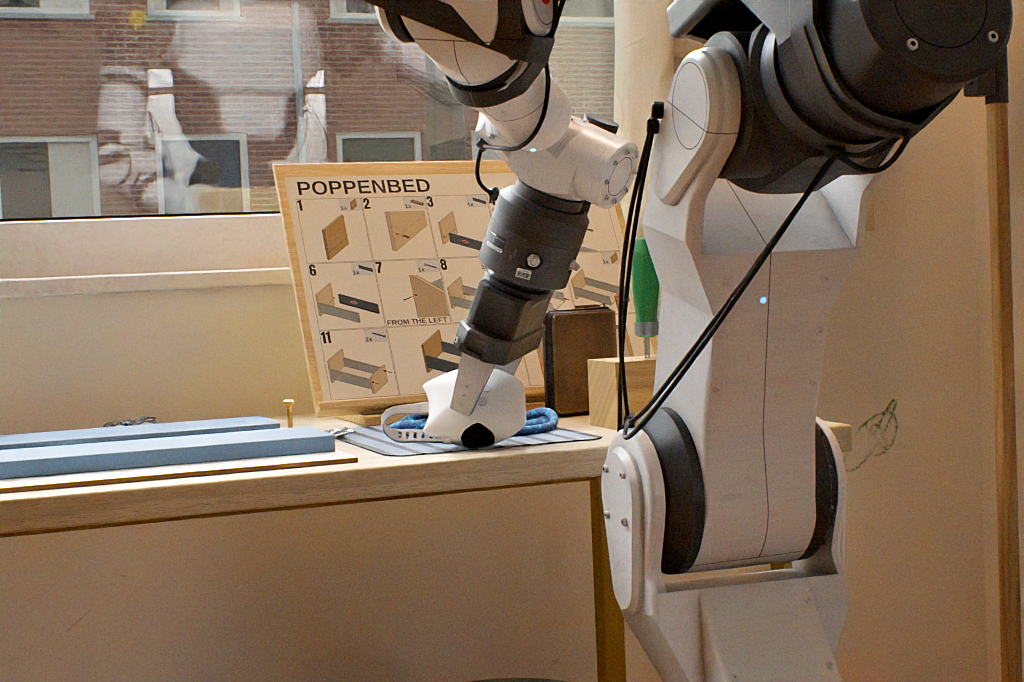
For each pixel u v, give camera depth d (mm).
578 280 1956
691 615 1321
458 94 1274
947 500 2415
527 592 2171
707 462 1299
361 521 2083
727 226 1273
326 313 1830
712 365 1276
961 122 2400
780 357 1293
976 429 2429
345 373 1803
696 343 1229
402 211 1924
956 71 1016
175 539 1997
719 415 1293
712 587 1329
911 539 2394
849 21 1025
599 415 1663
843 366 2340
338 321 1830
